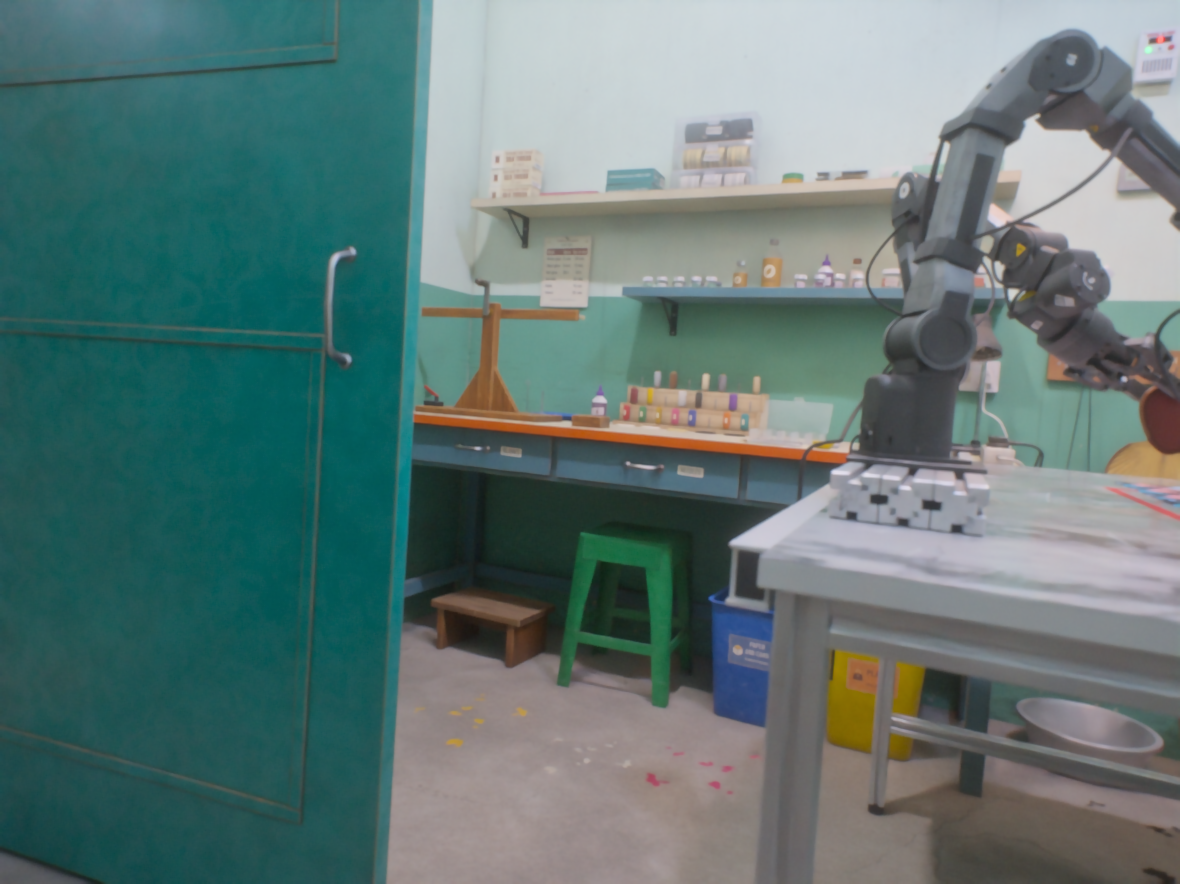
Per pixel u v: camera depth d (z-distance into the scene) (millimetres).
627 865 1446
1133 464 2064
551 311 2386
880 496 712
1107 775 1519
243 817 1199
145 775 1258
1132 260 2099
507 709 2093
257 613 1178
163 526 1234
